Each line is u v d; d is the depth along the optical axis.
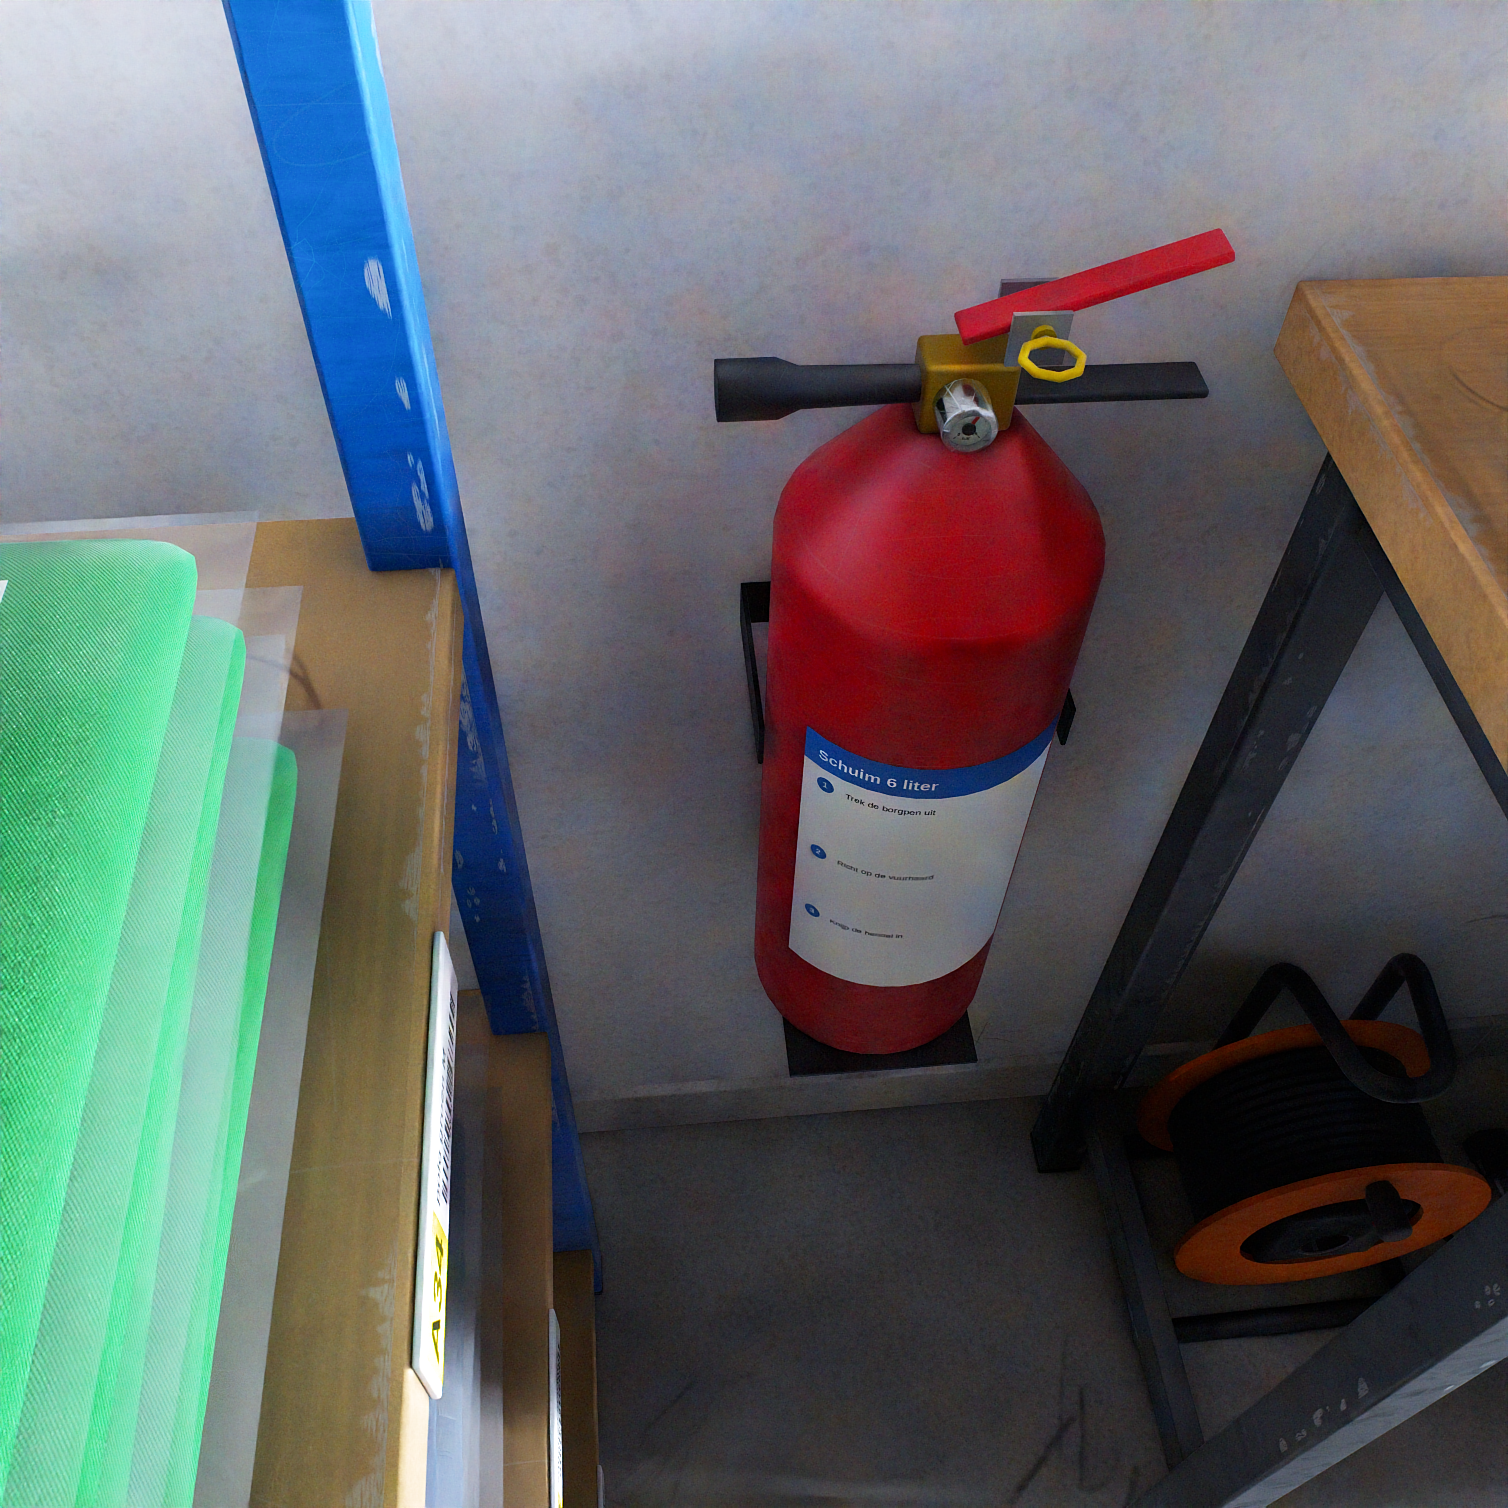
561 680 0.829
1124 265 0.548
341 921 0.428
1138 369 0.590
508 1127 0.786
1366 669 0.894
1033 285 0.559
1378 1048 1.112
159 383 0.641
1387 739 0.957
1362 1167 1.028
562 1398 1.048
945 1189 1.281
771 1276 1.228
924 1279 1.229
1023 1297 1.221
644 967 1.101
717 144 0.578
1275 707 0.769
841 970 0.819
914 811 0.687
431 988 0.415
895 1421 1.154
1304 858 1.070
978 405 0.553
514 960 0.757
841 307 0.646
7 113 0.538
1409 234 0.643
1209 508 0.769
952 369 0.560
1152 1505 1.020
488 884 0.698
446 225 0.594
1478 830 1.063
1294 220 0.632
